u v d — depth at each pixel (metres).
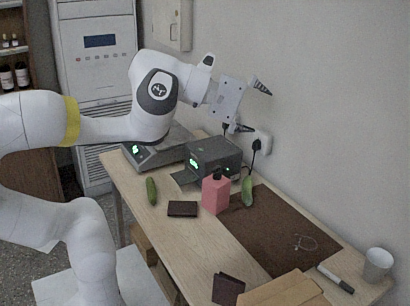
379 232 0.982
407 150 0.846
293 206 1.256
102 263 0.714
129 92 2.262
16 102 0.557
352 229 1.074
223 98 0.751
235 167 1.337
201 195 1.291
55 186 2.208
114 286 0.889
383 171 0.926
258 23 1.224
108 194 2.546
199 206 1.233
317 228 1.154
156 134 0.731
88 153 2.322
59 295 1.029
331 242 1.097
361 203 1.019
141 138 0.746
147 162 1.386
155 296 1.050
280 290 0.801
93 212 0.820
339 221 1.115
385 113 0.879
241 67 1.374
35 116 0.563
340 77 0.977
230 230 1.128
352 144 0.998
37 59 2.148
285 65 1.158
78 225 0.774
